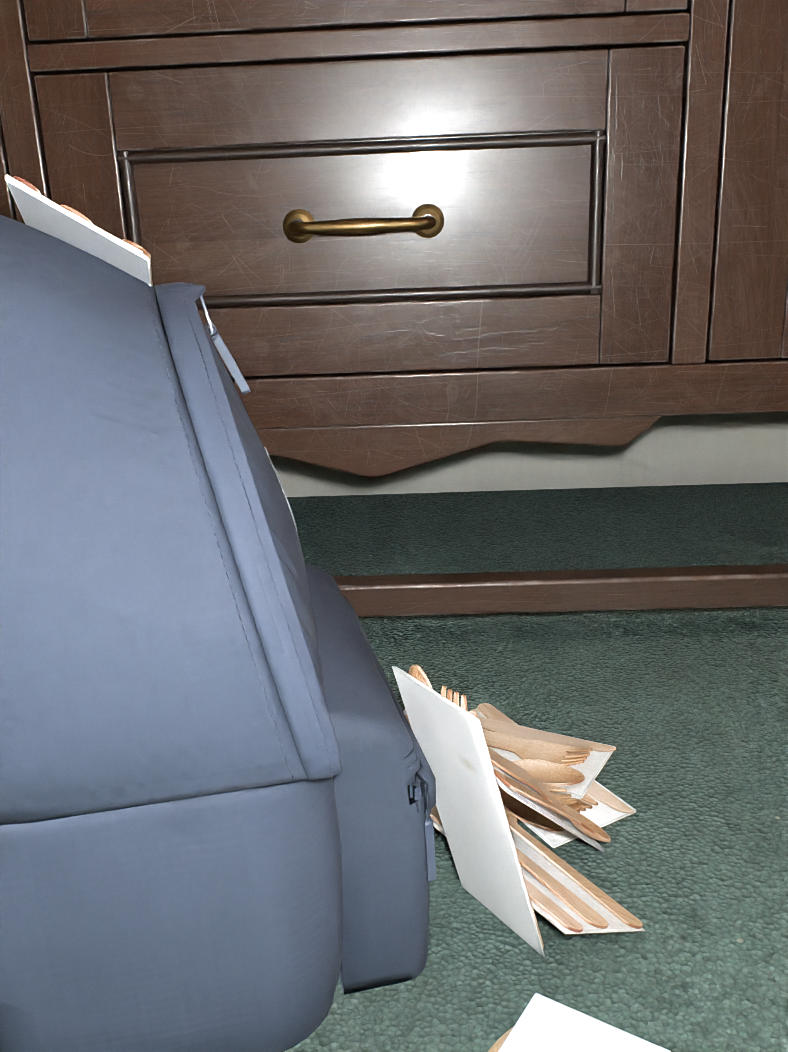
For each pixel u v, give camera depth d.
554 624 0.890
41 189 0.718
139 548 0.364
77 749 0.366
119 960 0.406
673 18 0.670
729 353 0.746
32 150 0.709
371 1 0.672
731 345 0.744
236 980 0.422
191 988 0.418
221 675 0.372
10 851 0.381
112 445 0.369
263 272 0.741
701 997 0.481
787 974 0.493
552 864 0.571
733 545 1.059
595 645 0.847
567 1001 0.482
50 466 0.358
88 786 0.375
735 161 0.700
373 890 0.471
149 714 0.368
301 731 0.386
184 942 0.410
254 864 0.407
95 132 0.705
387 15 0.675
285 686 0.380
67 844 0.387
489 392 0.760
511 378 0.755
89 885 0.394
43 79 0.694
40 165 0.712
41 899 0.392
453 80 0.687
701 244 0.719
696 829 0.605
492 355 0.751
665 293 0.732
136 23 0.680
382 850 0.466
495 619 0.905
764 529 1.102
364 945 0.481
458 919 0.539
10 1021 0.407
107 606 0.359
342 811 0.454
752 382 0.752
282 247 0.735
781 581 0.808
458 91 0.690
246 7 0.675
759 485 1.256
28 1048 0.414
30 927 0.394
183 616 0.366
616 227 0.717
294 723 0.384
